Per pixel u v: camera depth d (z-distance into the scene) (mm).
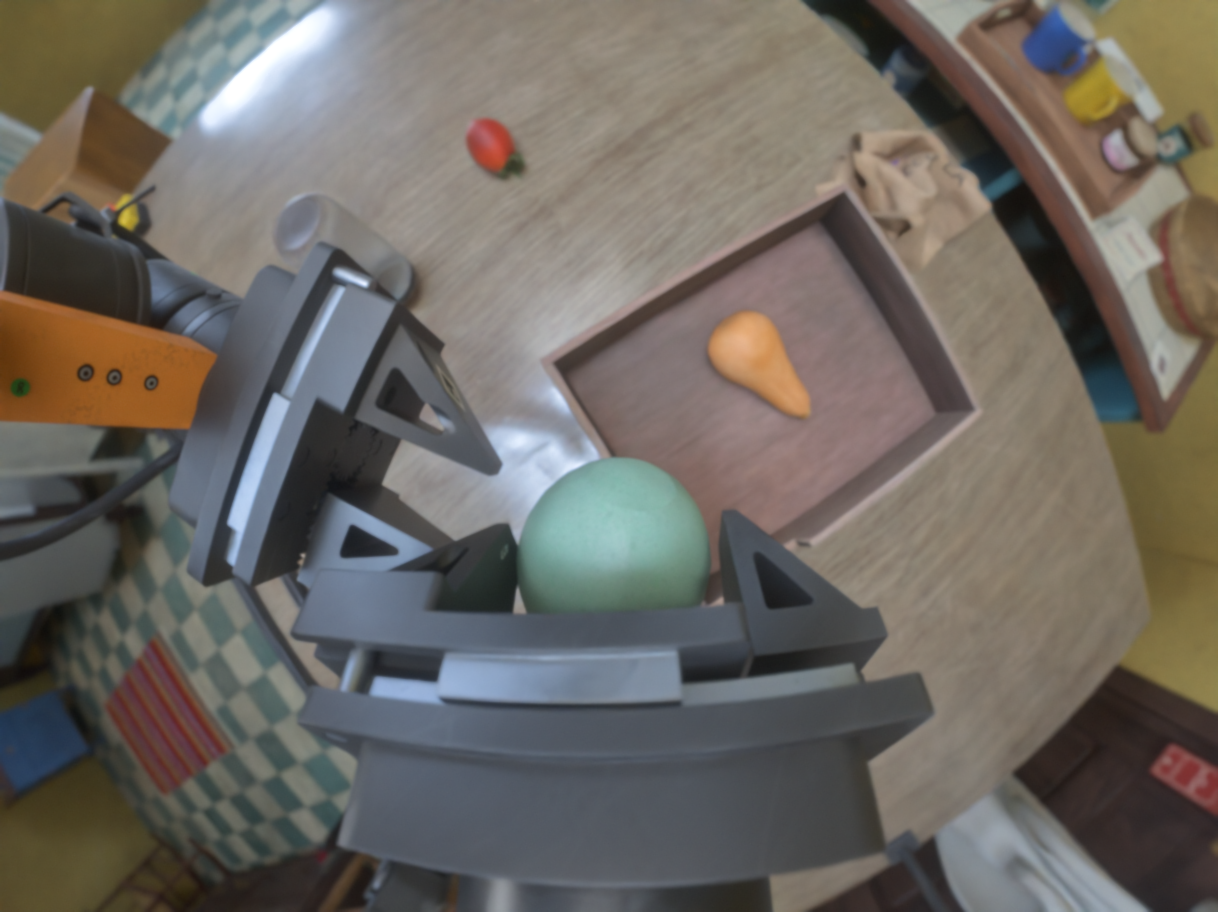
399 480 515
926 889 399
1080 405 478
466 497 512
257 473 99
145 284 89
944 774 499
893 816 503
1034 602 488
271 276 102
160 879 1244
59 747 1164
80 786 1272
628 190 496
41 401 55
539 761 57
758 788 50
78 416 66
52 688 1439
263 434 99
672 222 496
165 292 106
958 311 484
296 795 1387
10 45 717
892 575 496
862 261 395
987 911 489
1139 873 344
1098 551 481
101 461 1157
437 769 55
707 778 53
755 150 489
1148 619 477
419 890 335
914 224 398
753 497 428
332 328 100
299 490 107
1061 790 609
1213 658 505
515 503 510
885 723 51
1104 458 477
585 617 72
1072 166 396
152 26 1204
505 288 505
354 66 504
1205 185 376
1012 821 575
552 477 508
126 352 74
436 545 130
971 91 435
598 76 493
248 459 99
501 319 506
